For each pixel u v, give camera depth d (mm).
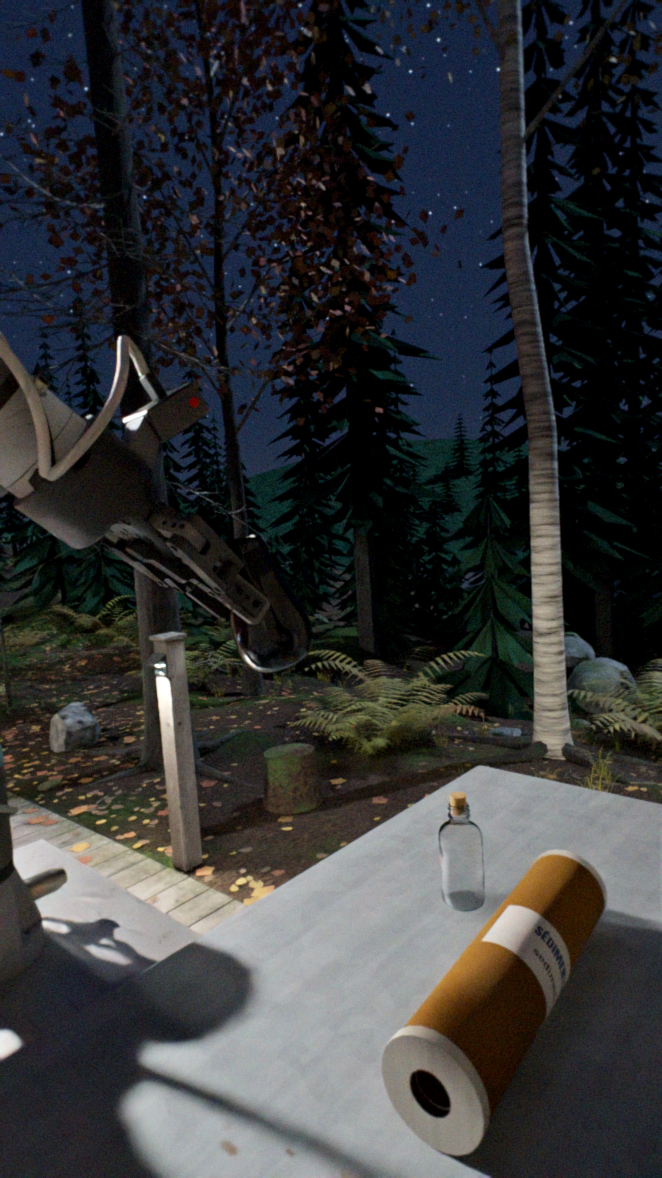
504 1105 419
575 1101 419
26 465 399
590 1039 465
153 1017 512
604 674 5517
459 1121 381
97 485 411
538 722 4051
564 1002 500
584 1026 477
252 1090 441
